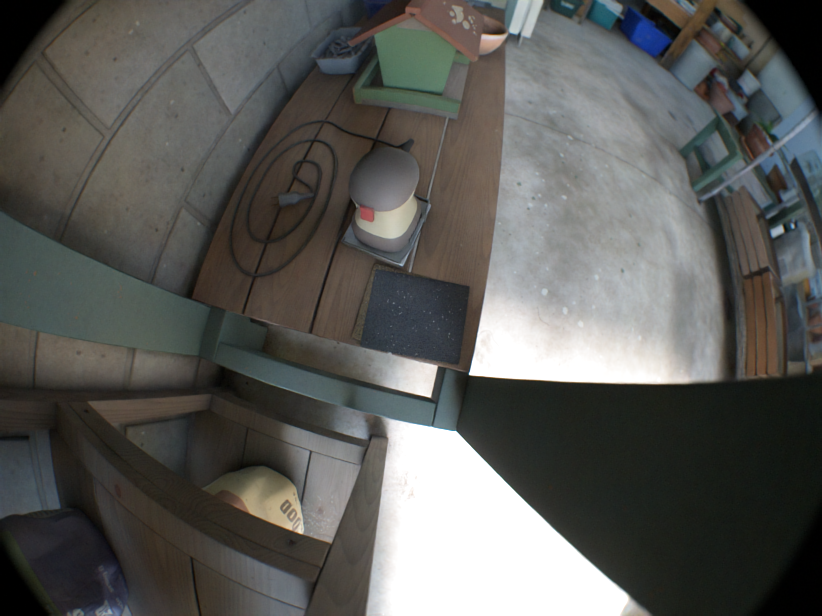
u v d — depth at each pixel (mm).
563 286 700
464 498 599
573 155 792
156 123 246
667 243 748
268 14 315
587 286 702
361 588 138
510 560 561
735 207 574
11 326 86
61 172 121
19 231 63
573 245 724
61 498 112
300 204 432
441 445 623
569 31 1066
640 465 78
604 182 777
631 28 1096
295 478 490
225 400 513
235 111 412
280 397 633
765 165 970
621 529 71
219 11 210
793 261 389
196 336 392
